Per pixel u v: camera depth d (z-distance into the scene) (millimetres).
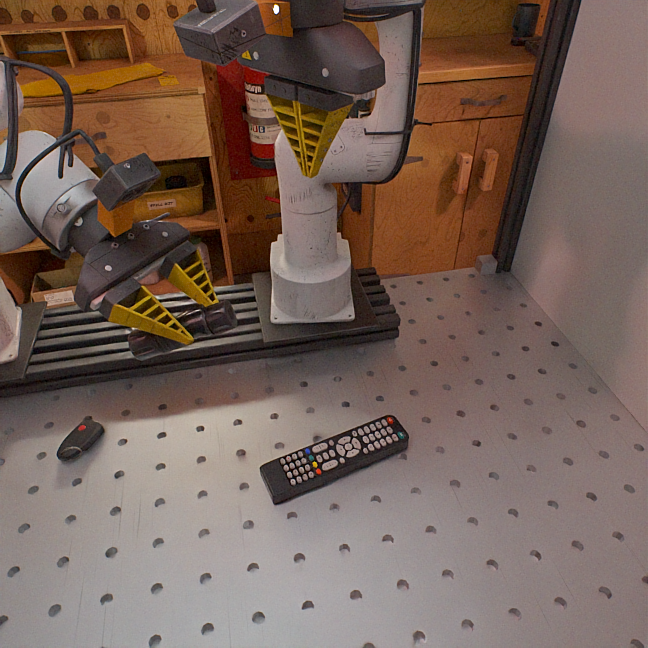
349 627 520
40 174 480
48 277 1929
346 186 1982
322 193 703
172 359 777
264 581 555
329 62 378
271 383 774
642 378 692
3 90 472
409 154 1711
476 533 593
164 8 1665
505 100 1668
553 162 812
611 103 677
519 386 764
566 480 644
